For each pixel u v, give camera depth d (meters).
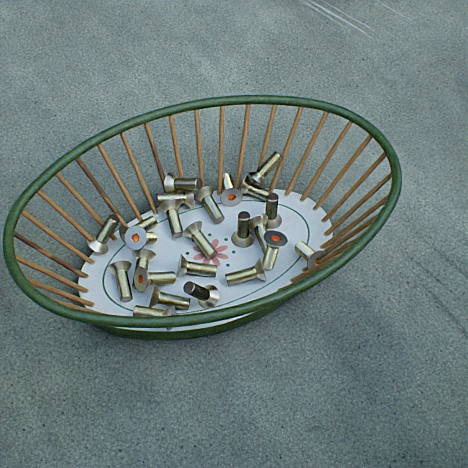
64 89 1.414
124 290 1.129
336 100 1.412
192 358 1.113
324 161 1.226
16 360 1.106
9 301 1.160
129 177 1.300
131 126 1.180
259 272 1.145
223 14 1.541
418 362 1.116
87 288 1.150
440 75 1.454
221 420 1.061
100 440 1.041
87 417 1.059
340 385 1.093
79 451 1.032
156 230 1.212
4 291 1.170
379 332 1.142
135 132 1.358
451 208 1.276
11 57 1.459
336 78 1.444
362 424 1.061
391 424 1.062
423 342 1.134
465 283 1.194
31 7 1.542
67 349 1.117
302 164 1.239
